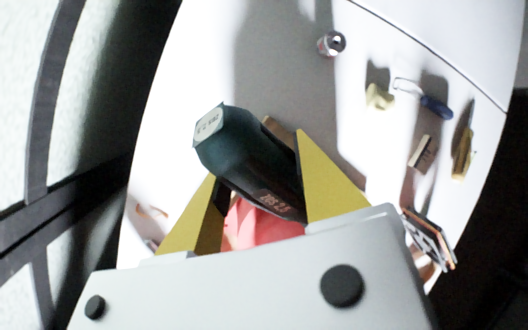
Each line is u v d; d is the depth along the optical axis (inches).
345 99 13.31
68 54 14.21
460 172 13.99
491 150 15.55
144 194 13.23
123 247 13.83
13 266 12.57
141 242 13.89
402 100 13.71
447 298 59.59
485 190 51.56
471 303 63.24
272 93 12.79
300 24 12.06
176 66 11.85
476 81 14.02
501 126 15.20
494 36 13.35
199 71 12.07
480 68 13.82
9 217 11.92
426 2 12.34
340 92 13.18
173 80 12.01
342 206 2.63
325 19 12.12
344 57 12.74
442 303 59.78
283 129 12.79
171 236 3.32
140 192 13.17
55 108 14.95
